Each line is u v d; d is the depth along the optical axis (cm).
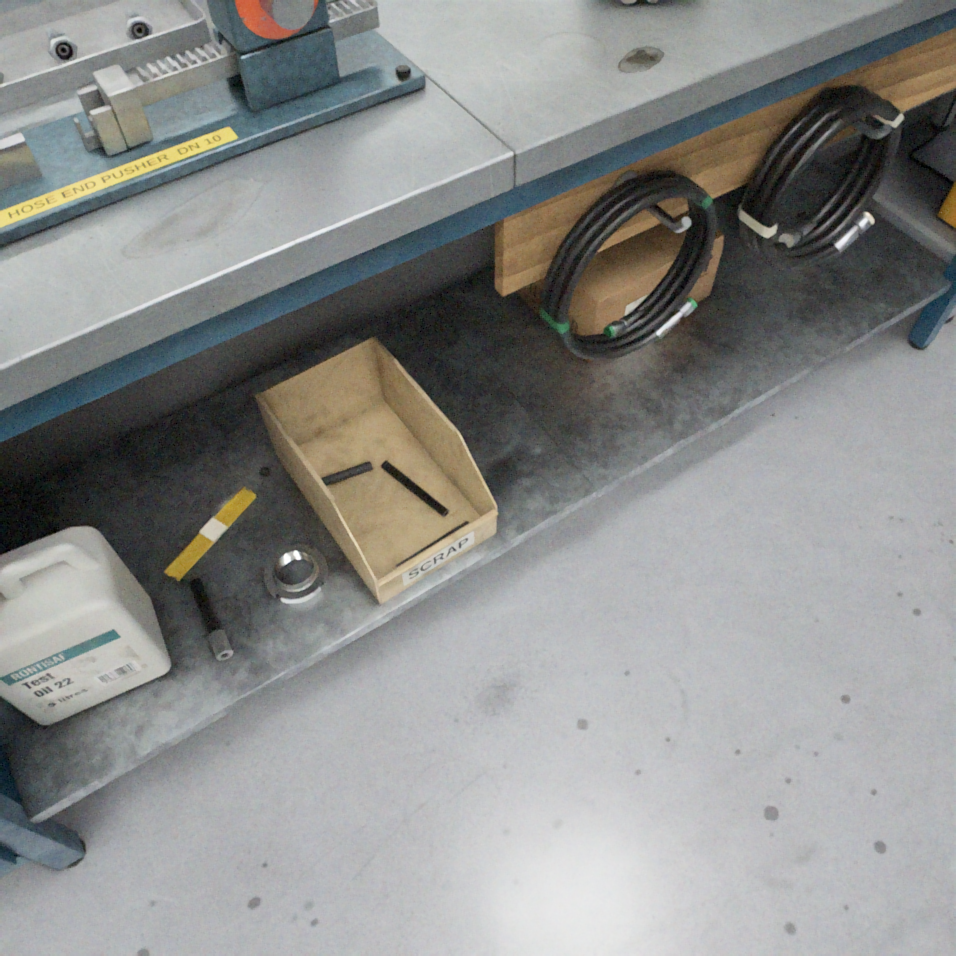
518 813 122.3
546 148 66.4
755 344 149.9
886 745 127.2
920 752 126.5
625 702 131.7
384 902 115.6
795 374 145.8
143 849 119.7
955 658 135.0
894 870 117.0
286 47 63.9
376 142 65.8
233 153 64.5
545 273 99.6
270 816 122.3
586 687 133.2
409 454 136.2
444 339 151.2
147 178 62.0
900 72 111.9
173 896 116.1
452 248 156.2
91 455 137.2
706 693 132.3
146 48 72.2
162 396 141.7
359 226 61.4
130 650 106.2
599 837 120.3
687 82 70.5
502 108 68.4
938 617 139.2
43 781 107.3
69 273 57.6
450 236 71.1
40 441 133.7
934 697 131.4
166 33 72.2
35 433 132.0
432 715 130.8
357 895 116.2
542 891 116.3
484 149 65.1
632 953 111.7
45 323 54.9
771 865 117.8
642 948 112.0
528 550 147.4
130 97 60.9
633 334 111.5
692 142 97.5
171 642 118.3
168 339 61.9
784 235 119.9
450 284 163.1
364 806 123.1
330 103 67.0
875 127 111.6
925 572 144.1
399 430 139.0
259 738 128.9
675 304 110.8
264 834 120.9
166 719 112.0
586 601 141.7
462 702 132.0
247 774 125.8
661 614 140.2
